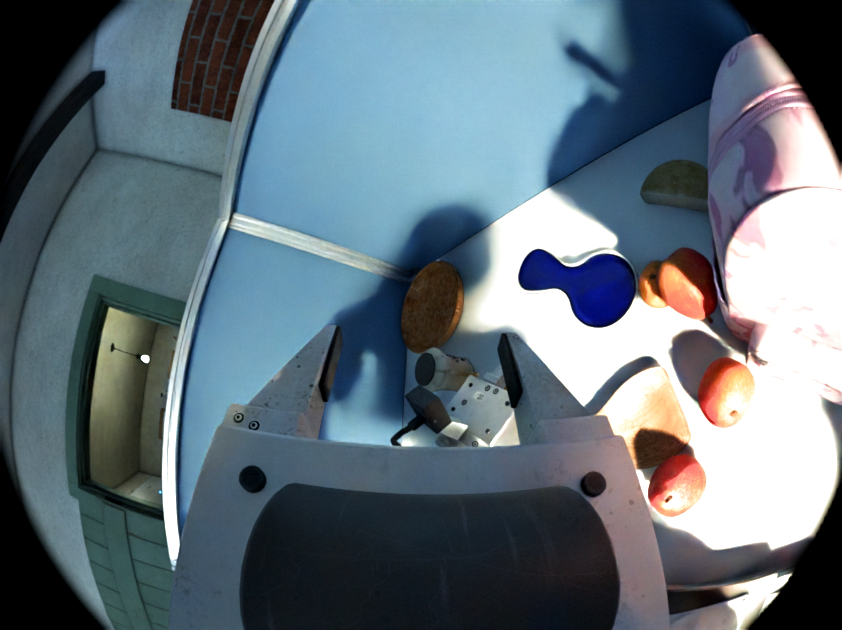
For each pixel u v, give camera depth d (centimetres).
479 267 66.4
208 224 127.7
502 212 62.4
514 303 55.6
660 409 28.2
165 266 110.3
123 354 222.2
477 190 56.8
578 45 25.3
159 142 99.8
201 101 84.2
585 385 40.0
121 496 70.7
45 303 58.4
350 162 50.7
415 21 25.6
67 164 55.2
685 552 18.9
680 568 18.2
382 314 82.3
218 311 57.7
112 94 54.6
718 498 18.7
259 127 40.7
